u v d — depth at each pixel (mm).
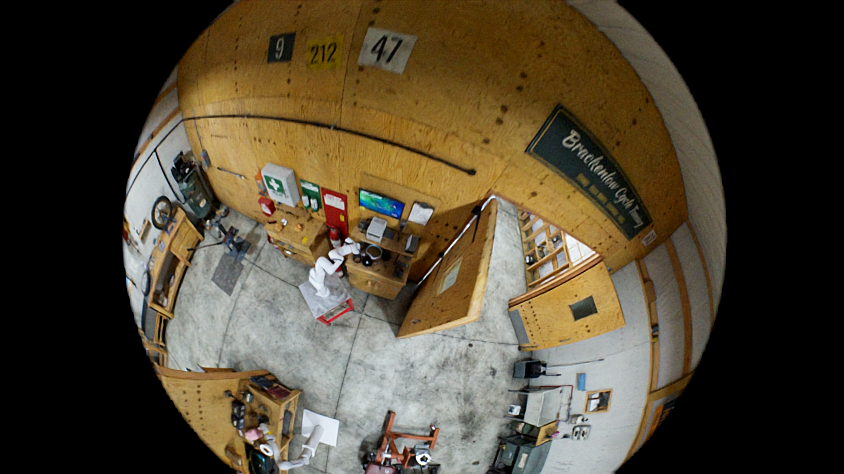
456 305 1040
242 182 1794
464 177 1340
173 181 939
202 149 1197
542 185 1220
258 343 1703
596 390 1202
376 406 1845
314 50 640
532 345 2667
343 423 1530
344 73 810
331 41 607
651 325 892
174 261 1171
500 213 4841
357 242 2164
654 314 937
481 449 1624
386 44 656
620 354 1175
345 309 2511
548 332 2390
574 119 752
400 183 1499
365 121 1094
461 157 1213
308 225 2059
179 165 932
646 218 998
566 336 2062
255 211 2352
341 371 1997
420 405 2010
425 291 2204
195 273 1557
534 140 965
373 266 2071
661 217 881
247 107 912
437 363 2458
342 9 420
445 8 443
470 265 1166
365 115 1057
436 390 2204
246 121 1036
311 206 1957
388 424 1610
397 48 677
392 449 1084
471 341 2797
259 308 1983
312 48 624
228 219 2382
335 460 1039
